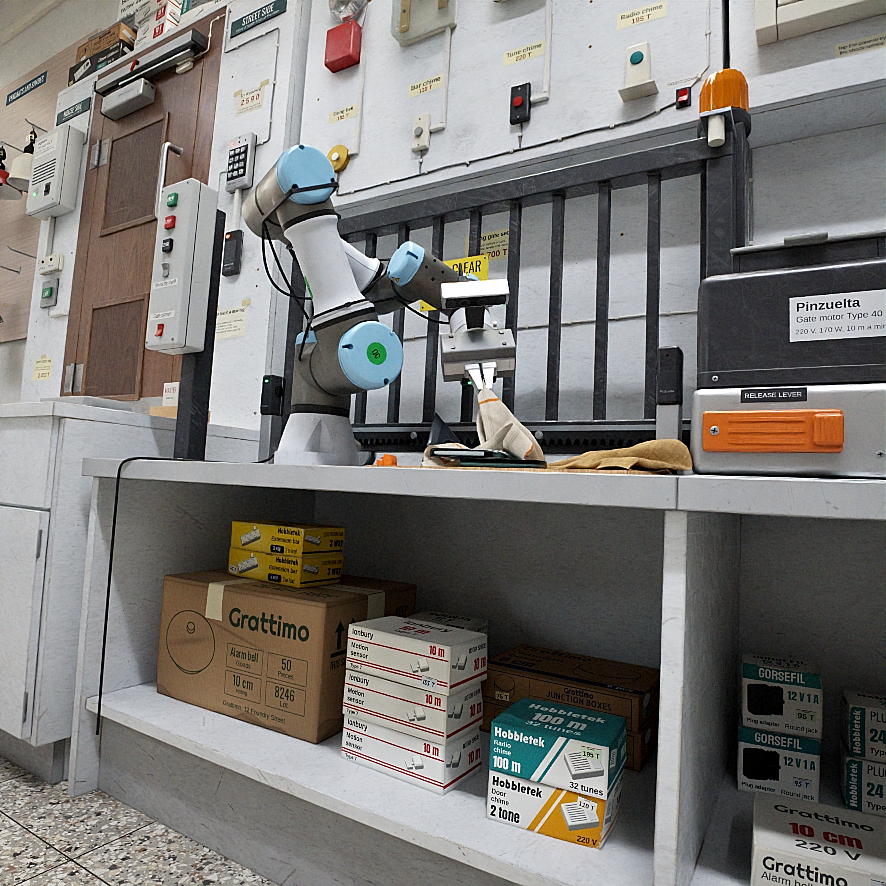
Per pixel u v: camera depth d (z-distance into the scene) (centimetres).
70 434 102.2
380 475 69.8
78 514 103.3
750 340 63.2
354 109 136.4
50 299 190.8
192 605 101.2
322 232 80.2
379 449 108.7
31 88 250.4
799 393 59.9
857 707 74.6
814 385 59.9
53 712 99.4
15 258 240.9
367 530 137.9
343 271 81.7
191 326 106.8
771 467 60.7
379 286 95.7
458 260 105.4
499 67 118.2
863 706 74.3
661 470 62.0
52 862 80.2
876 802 72.5
